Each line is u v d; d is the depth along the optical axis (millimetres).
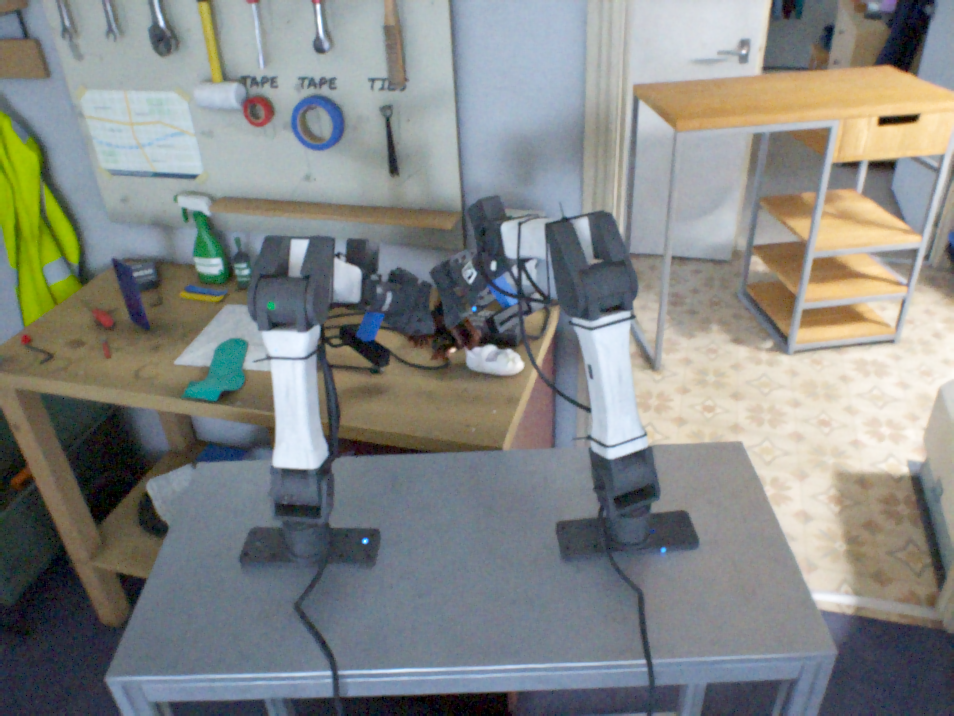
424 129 1663
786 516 2415
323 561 1089
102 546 2068
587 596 1067
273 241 1056
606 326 1021
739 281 3692
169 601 1090
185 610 1076
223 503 1253
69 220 2112
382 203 1786
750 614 1029
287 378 1043
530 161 1671
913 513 2398
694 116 2615
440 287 1380
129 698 1021
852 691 1910
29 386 1661
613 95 1542
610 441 1062
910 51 4259
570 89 1568
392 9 1509
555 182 1681
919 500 2438
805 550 2297
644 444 1080
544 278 1812
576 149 1630
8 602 2007
